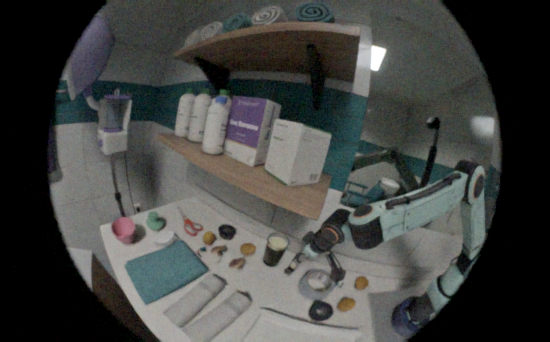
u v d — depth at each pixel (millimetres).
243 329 156
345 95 392
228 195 620
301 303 276
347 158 411
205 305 201
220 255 398
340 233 184
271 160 327
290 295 305
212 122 347
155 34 631
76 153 329
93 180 498
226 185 618
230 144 384
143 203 1005
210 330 124
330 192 441
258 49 319
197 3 686
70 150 269
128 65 569
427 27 175
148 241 325
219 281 274
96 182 527
